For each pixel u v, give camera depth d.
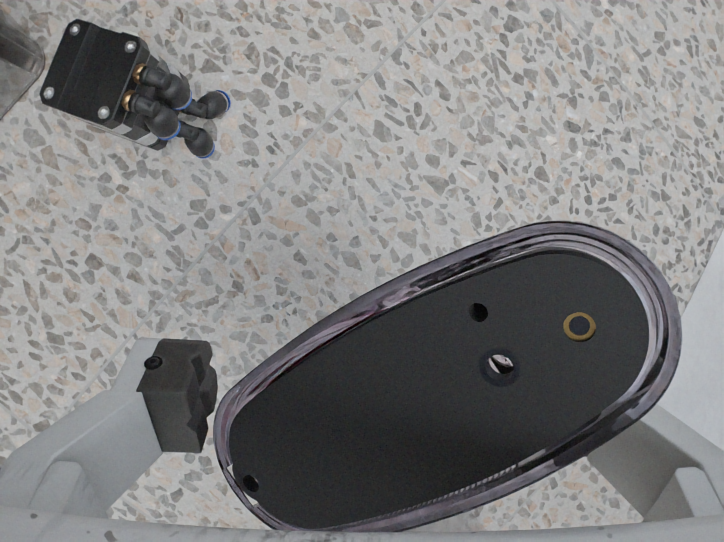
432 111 0.302
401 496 0.096
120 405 0.087
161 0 0.266
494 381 0.083
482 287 0.080
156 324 0.290
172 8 0.268
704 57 0.330
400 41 0.293
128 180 0.277
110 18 0.263
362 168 0.299
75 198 0.273
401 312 0.087
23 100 0.260
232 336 0.299
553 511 0.356
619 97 0.322
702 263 0.351
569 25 0.309
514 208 0.319
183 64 0.274
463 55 0.300
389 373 0.090
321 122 0.291
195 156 0.282
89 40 0.213
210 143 0.271
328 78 0.289
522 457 0.084
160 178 0.280
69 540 0.058
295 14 0.280
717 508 0.071
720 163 0.343
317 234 0.300
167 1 0.267
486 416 0.085
